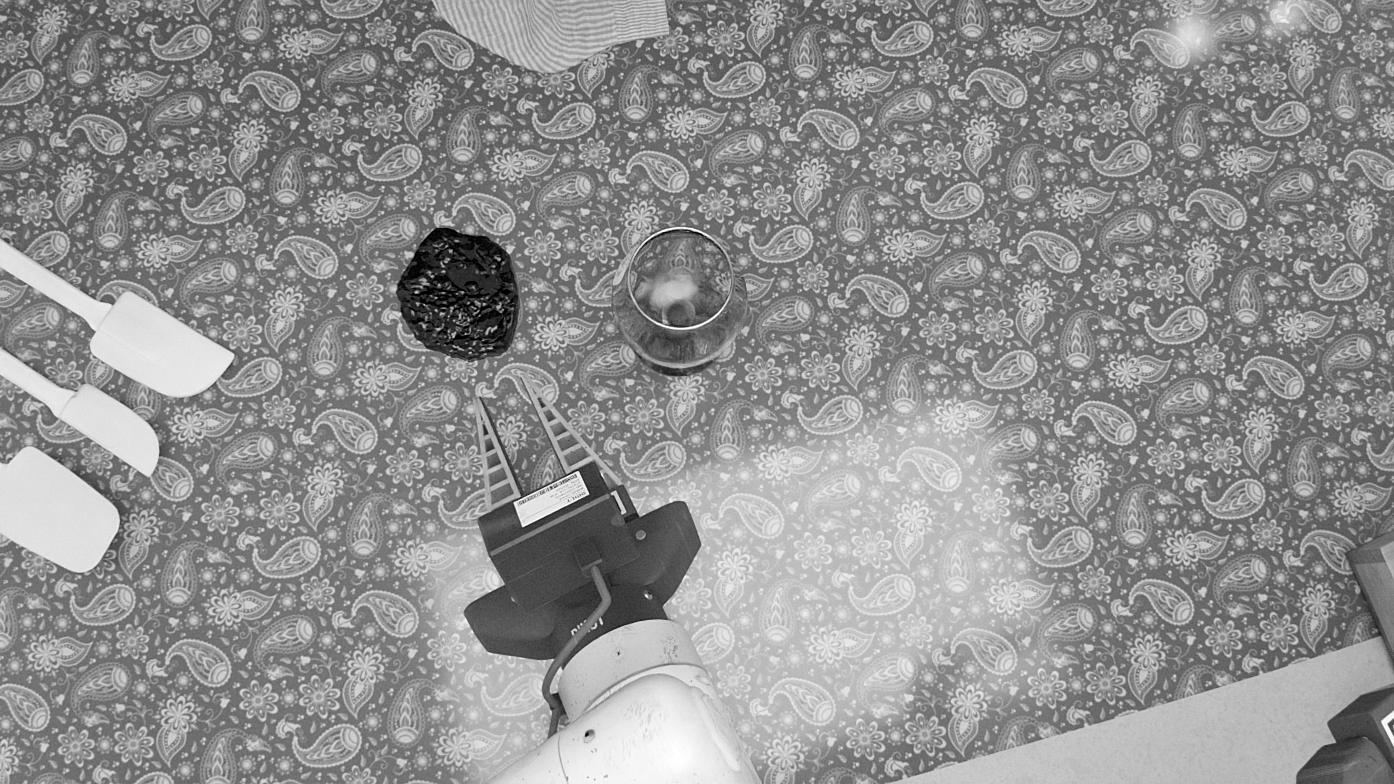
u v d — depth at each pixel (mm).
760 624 879
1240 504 903
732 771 568
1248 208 941
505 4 949
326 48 943
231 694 862
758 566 886
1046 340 919
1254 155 948
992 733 871
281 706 862
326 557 880
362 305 911
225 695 862
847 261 926
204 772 853
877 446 903
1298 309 929
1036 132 947
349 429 895
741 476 897
